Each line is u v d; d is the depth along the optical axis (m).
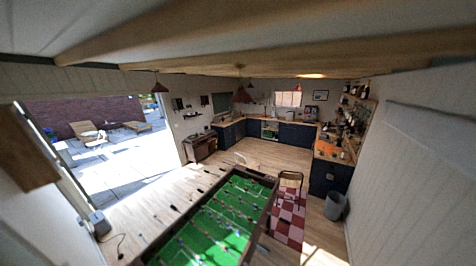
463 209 0.554
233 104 5.162
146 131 6.118
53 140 4.837
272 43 0.744
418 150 0.842
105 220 1.829
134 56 1.309
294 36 0.622
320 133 3.095
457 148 0.603
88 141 4.395
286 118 4.170
